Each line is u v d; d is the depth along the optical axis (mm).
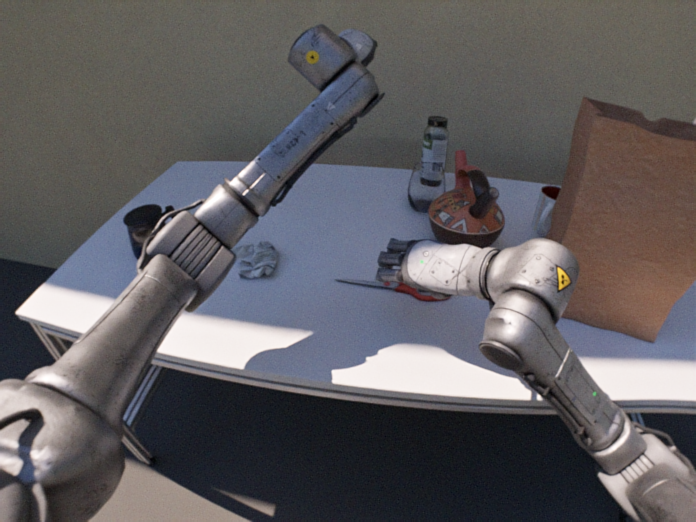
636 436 367
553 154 1089
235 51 1070
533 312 344
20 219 1738
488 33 918
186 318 628
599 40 846
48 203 1614
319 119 481
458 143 1138
